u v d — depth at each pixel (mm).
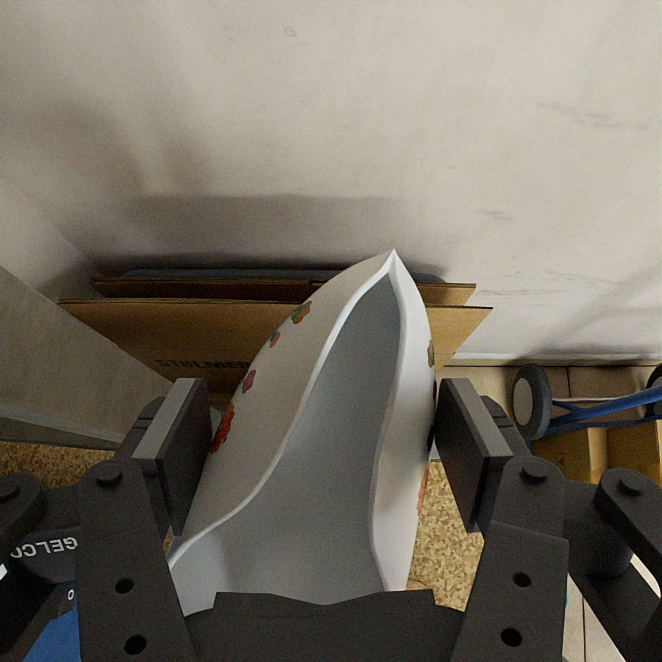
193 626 52
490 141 430
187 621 53
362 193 524
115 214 559
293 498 145
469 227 589
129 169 473
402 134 427
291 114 403
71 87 356
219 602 57
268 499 144
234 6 294
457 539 329
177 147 443
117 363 176
